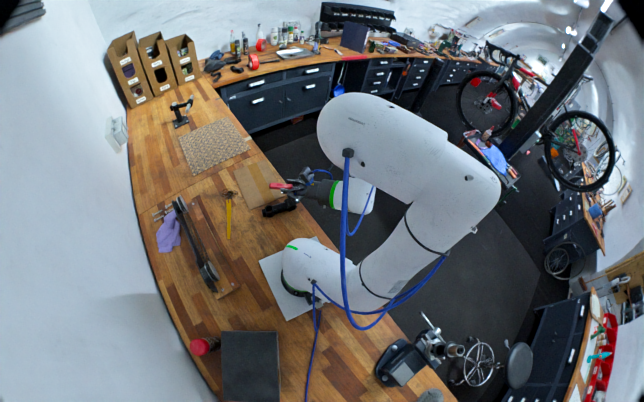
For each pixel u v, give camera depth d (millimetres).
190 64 1311
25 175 179
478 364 1184
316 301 674
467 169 238
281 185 855
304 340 676
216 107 1195
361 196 694
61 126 339
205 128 1086
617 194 1463
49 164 272
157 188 872
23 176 172
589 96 3370
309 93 2033
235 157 1011
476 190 236
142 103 1182
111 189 643
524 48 5342
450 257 1844
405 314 1550
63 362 140
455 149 249
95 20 581
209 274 616
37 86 195
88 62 545
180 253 753
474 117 3427
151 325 505
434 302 1618
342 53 1873
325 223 1847
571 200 1963
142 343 406
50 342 135
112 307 369
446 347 497
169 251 742
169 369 443
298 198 803
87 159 494
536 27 2527
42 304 154
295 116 2197
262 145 2195
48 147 271
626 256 910
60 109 330
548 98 701
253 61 1382
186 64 1289
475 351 1418
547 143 1148
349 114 251
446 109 3292
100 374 206
